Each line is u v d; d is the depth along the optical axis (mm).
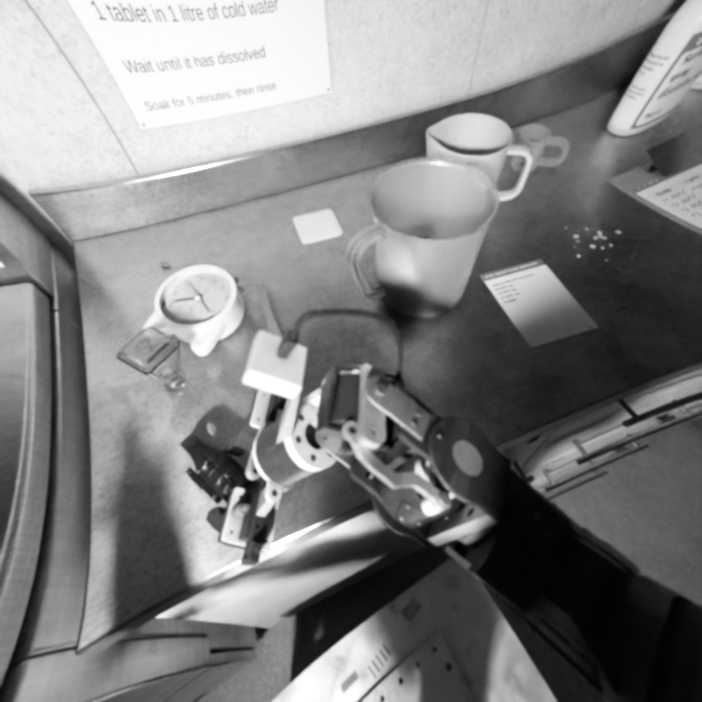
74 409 565
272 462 348
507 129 642
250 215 748
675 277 639
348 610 1175
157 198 705
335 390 314
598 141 846
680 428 1464
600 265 659
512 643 744
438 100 792
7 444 469
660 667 272
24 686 404
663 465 1393
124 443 507
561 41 820
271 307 625
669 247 675
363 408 290
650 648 272
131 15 562
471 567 302
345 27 648
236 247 701
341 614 1170
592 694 1101
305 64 656
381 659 733
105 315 621
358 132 756
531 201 753
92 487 479
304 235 711
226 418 522
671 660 263
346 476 477
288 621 1165
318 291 642
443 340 584
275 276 662
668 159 776
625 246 680
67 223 686
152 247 703
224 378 555
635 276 643
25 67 573
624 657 277
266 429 368
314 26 628
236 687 1104
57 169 645
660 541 1273
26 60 570
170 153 676
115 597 421
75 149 634
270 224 733
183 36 585
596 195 755
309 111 711
